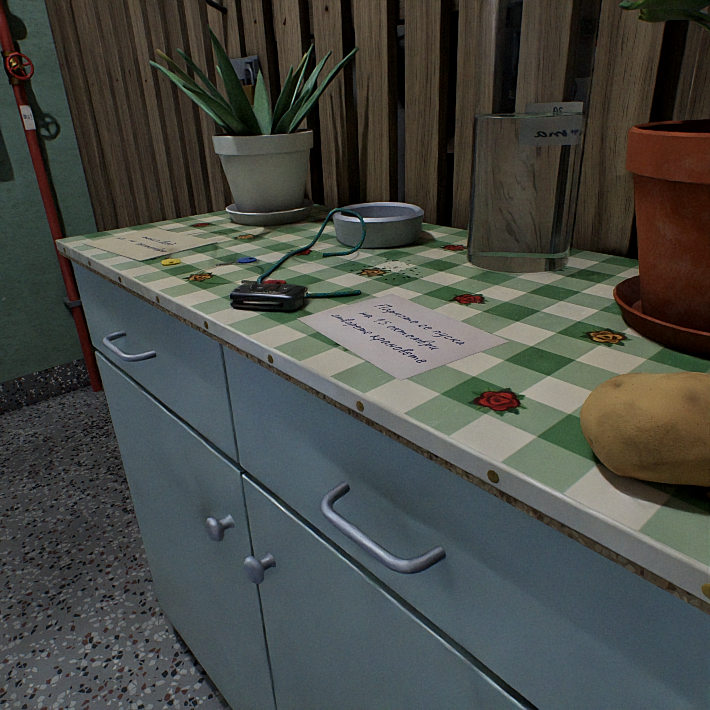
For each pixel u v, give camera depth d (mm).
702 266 379
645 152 383
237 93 767
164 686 1071
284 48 990
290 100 792
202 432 641
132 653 1138
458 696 408
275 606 635
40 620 1220
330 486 455
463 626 377
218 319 501
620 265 601
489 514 324
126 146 1631
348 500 440
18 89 1742
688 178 356
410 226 702
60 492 1622
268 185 833
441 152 816
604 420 267
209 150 1284
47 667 1117
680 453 247
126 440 920
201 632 936
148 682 1080
